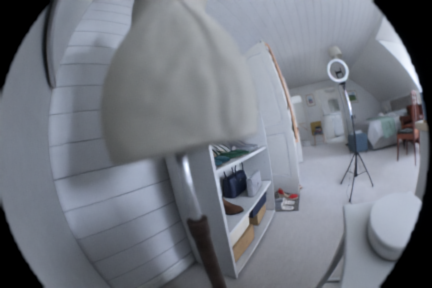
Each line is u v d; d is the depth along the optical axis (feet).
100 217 1.367
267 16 3.635
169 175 2.359
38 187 0.429
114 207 1.587
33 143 0.437
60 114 1.049
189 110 0.310
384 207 0.282
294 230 2.670
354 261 0.230
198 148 0.377
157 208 2.177
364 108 8.321
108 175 1.620
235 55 0.379
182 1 0.445
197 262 2.411
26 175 0.258
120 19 1.653
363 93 7.965
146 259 1.707
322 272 1.092
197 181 1.910
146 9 0.428
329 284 0.736
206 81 0.312
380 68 2.947
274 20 3.839
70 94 1.159
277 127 4.846
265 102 5.090
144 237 1.829
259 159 3.891
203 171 1.804
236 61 0.371
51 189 0.742
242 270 1.954
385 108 5.098
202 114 0.321
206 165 1.753
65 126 1.126
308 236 2.232
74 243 0.791
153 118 0.300
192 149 0.370
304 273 1.309
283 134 4.685
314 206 3.287
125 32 1.834
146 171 2.142
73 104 1.221
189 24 0.314
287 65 8.394
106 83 0.346
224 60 0.337
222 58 0.335
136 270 1.477
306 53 6.392
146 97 0.287
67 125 1.154
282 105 4.416
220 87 0.327
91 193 1.352
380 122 3.841
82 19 0.884
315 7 2.246
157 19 0.308
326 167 5.974
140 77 0.282
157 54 0.282
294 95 14.107
